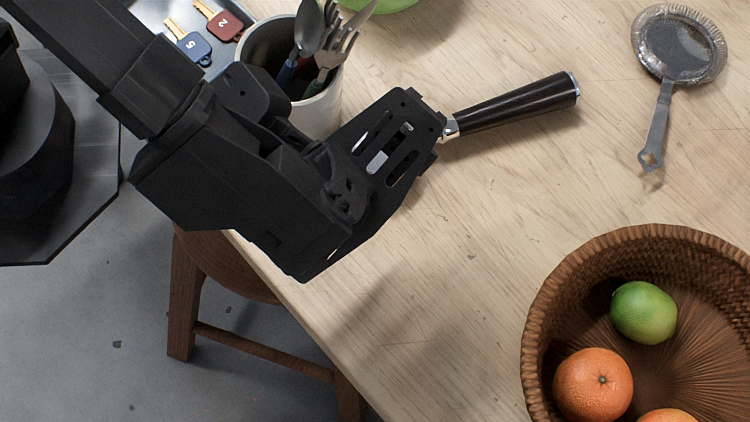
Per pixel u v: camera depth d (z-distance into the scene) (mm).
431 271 893
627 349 862
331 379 1470
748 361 858
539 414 774
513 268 898
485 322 878
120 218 1683
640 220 923
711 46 1001
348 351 861
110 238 1669
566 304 854
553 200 926
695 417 841
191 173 583
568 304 857
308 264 618
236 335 1488
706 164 949
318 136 892
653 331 834
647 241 848
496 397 853
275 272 884
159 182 585
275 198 593
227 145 576
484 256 901
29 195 856
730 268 847
